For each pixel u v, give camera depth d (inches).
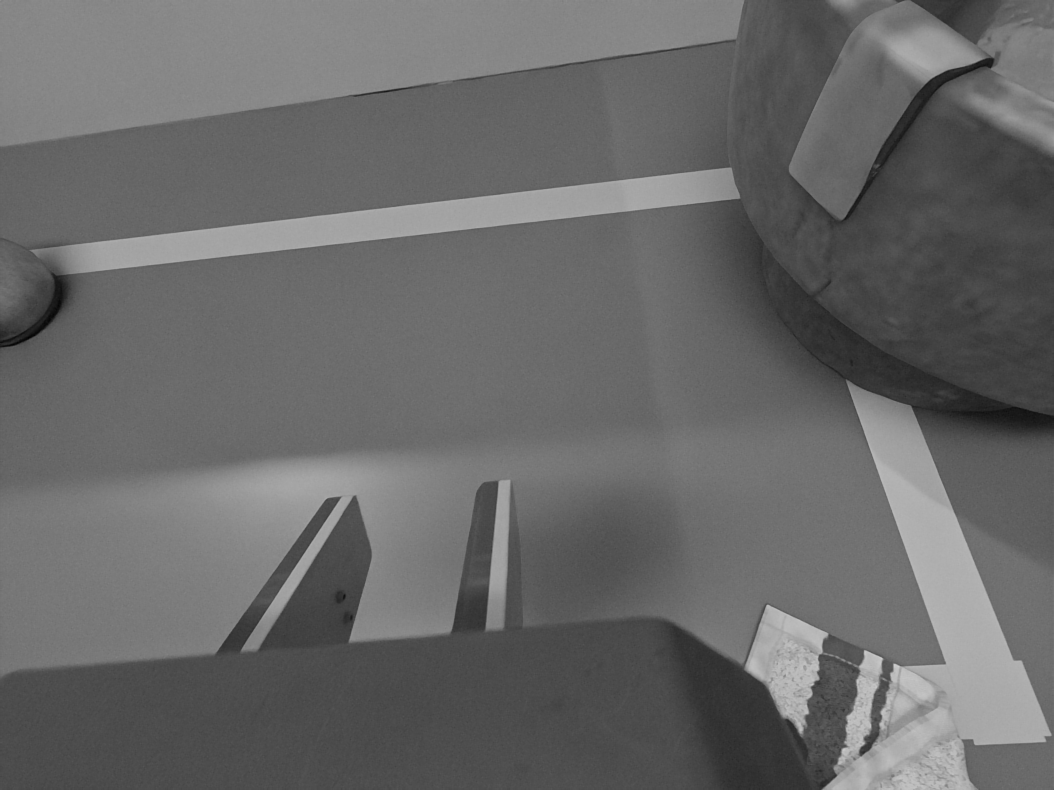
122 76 17.95
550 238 15.46
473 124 17.77
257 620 3.63
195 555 12.76
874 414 12.30
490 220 15.98
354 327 14.95
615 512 12.06
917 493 11.50
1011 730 9.67
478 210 16.19
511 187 16.43
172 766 2.28
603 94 17.66
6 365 15.80
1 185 19.24
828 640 10.45
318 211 16.94
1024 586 10.58
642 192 15.76
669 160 16.16
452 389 13.81
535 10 16.78
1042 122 5.17
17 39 16.69
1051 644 10.14
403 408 13.74
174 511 13.29
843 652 10.34
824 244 8.06
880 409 12.33
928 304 7.24
